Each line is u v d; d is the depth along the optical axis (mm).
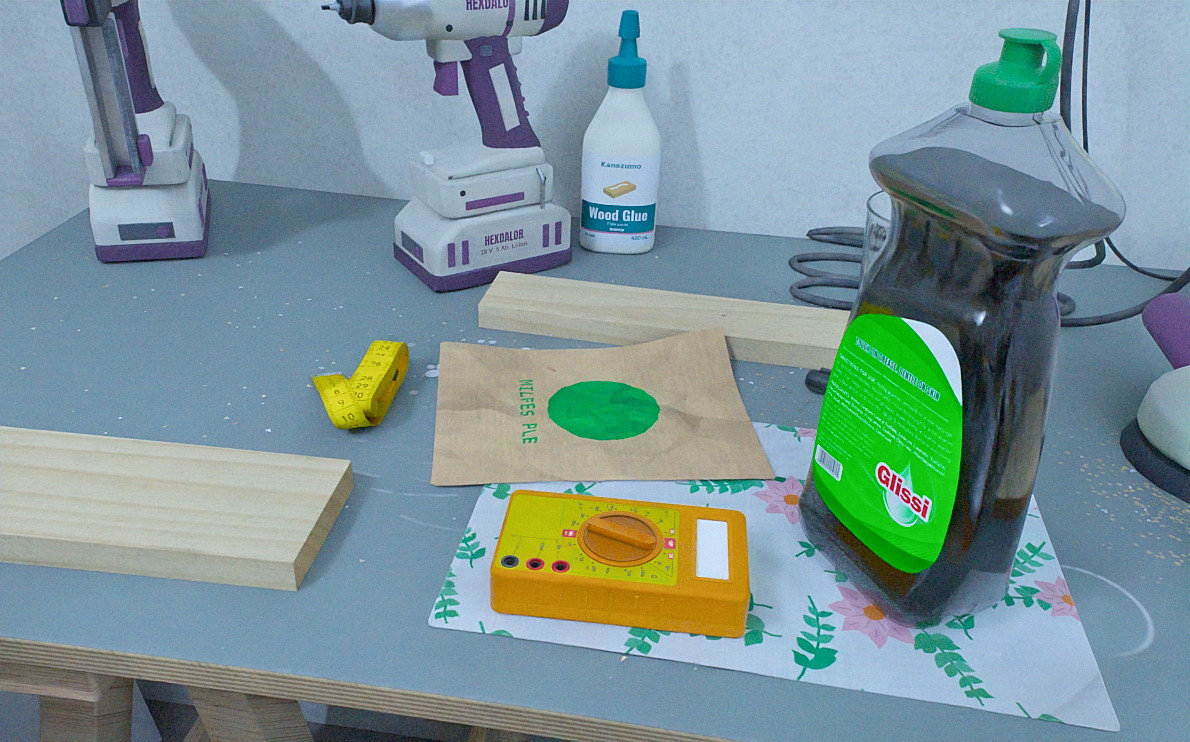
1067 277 888
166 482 561
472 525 566
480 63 769
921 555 486
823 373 699
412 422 655
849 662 491
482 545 552
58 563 527
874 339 485
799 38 863
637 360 727
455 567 536
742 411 677
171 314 766
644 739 460
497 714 466
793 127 900
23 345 718
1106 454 657
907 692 478
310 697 480
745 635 503
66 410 651
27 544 523
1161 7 815
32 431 597
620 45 822
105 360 705
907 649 501
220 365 706
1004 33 408
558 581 492
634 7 870
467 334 759
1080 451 658
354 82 941
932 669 490
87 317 756
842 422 519
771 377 723
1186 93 843
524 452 626
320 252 872
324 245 885
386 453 624
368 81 938
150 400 665
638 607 495
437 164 795
